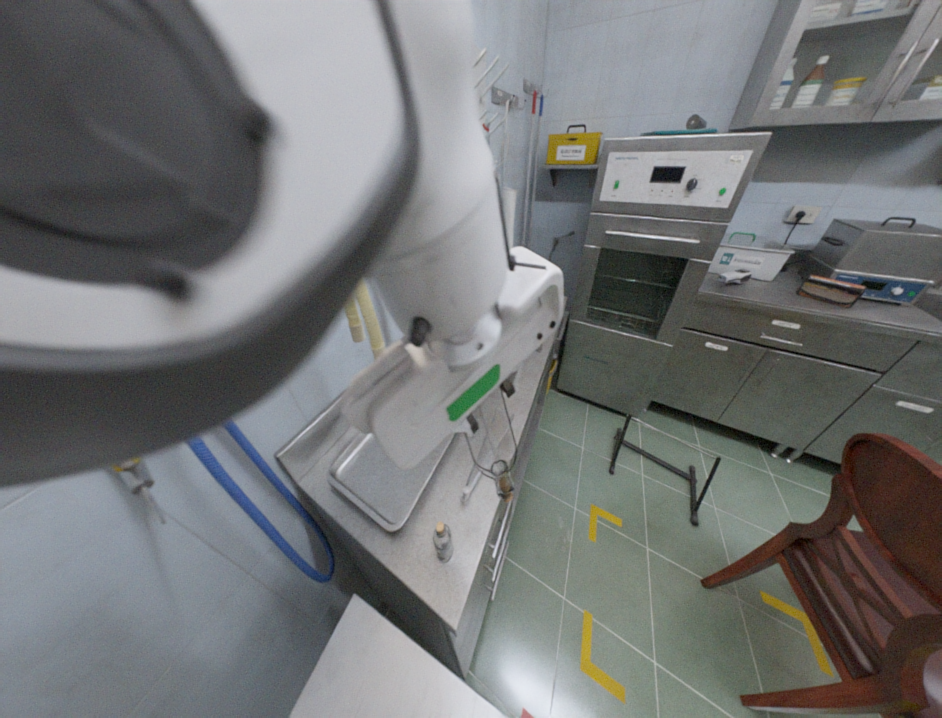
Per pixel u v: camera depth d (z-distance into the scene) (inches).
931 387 45.09
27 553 12.76
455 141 3.58
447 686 16.63
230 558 21.50
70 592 14.22
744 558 40.91
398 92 2.13
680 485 60.48
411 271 4.18
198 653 20.72
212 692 22.34
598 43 61.98
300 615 29.72
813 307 47.93
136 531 16.10
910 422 48.41
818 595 31.04
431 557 20.35
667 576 48.01
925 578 21.82
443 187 3.66
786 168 56.54
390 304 4.98
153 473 16.27
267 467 21.41
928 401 46.03
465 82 3.46
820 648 40.81
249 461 21.33
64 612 14.17
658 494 59.08
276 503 24.25
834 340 48.45
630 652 41.02
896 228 45.66
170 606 18.44
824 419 54.70
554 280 7.50
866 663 26.65
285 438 23.78
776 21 47.03
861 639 27.06
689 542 51.94
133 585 16.46
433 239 3.91
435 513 22.78
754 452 66.28
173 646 19.08
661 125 63.01
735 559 49.67
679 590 46.48
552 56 67.09
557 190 80.70
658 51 57.96
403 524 22.18
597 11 59.74
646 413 76.55
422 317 4.89
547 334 9.33
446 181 3.66
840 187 54.16
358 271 2.40
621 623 43.50
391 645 18.06
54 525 13.31
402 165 2.28
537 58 63.61
